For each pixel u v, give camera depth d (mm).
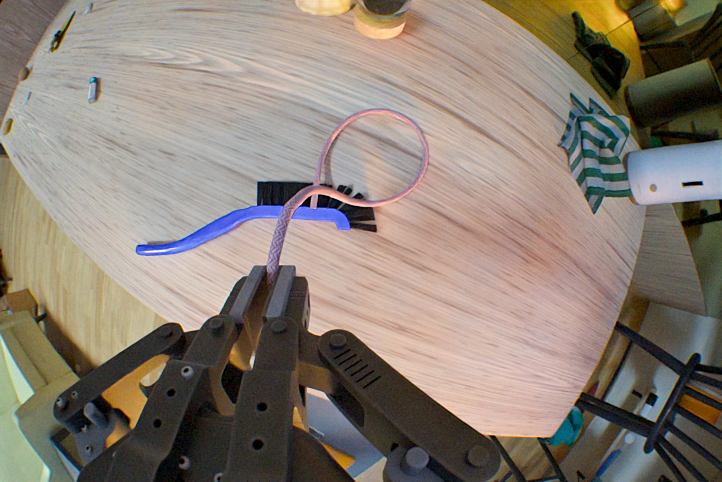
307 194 129
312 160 231
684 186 160
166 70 197
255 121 221
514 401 285
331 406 506
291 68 218
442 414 50
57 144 172
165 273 224
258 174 227
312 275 241
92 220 202
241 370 76
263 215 220
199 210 223
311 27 214
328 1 197
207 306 232
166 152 211
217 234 215
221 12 196
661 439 259
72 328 658
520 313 270
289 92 221
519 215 259
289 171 230
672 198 192
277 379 52
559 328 281
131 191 209
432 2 223
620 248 286
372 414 55
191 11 187
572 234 270
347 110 230
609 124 224
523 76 244
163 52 192
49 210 182
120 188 206
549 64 247
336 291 245
